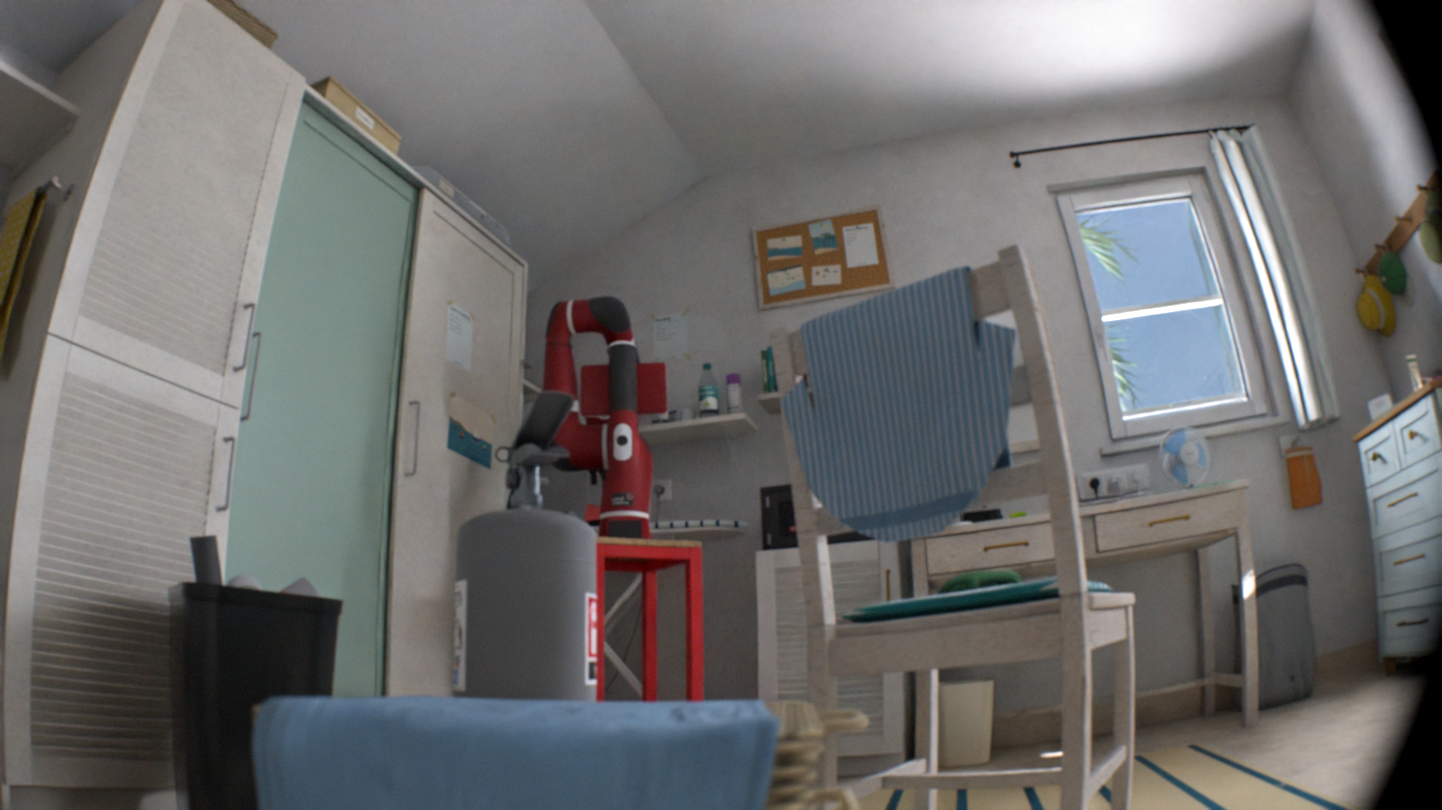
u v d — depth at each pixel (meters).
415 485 2.360
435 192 2.628
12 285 1.364
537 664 0.987
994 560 2.058
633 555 2.042
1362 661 1.646
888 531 1.014
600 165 3.214
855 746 2.158
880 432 1.042
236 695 1.131
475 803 0.444
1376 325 1.808
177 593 1.223
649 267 3.513
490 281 2.919
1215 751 1.367
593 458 2.343
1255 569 2.013
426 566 2.348
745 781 0.410
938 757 2.126
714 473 3.110
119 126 1.451
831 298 3.078
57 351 1.294
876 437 1.046
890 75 2.743
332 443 2.103
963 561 2.101
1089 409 2.494
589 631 1.050
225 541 1.657
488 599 1.020
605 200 3.414
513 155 2.989
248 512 1.793
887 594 2.223
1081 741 0.757
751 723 0.432
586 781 0.433
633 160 3.258
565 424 2.369
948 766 2.089
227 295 1.735
